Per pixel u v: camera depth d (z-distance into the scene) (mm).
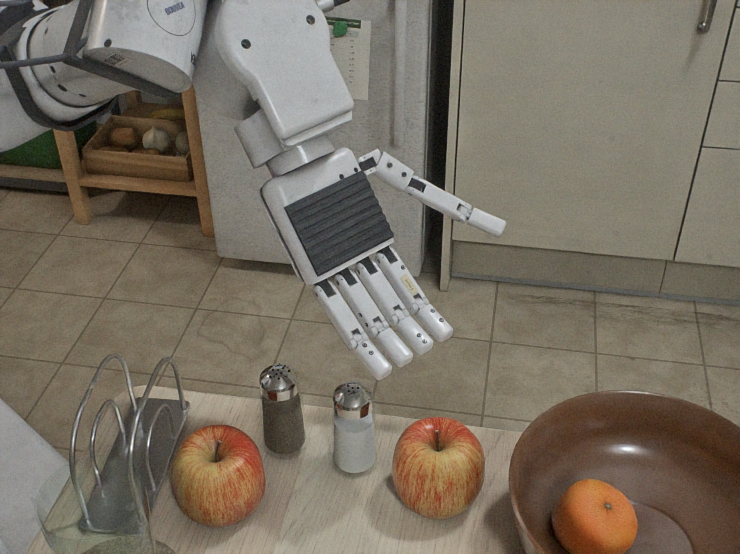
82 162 2385
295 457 793
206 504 698
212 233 2339
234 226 2140
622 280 2127
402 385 1913
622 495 696
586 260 2112
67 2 2325
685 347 1996
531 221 1998
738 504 713
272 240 2145
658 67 1735
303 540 725
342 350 2001
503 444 802
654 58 1726
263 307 2123
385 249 709
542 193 1950
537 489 729
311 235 670
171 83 654
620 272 2115
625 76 1758
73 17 662
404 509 748
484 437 809
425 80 1832
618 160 1870
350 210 688
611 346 2002
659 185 1887
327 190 681
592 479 704
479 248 2146
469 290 2164
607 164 1880
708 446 736
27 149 2476
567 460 753
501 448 799
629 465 757
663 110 1786
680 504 733
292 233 672
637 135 1828
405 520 739
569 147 1872
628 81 1763
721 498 724
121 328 2069
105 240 2345
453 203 728
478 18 1741
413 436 721
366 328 688
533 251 2123
